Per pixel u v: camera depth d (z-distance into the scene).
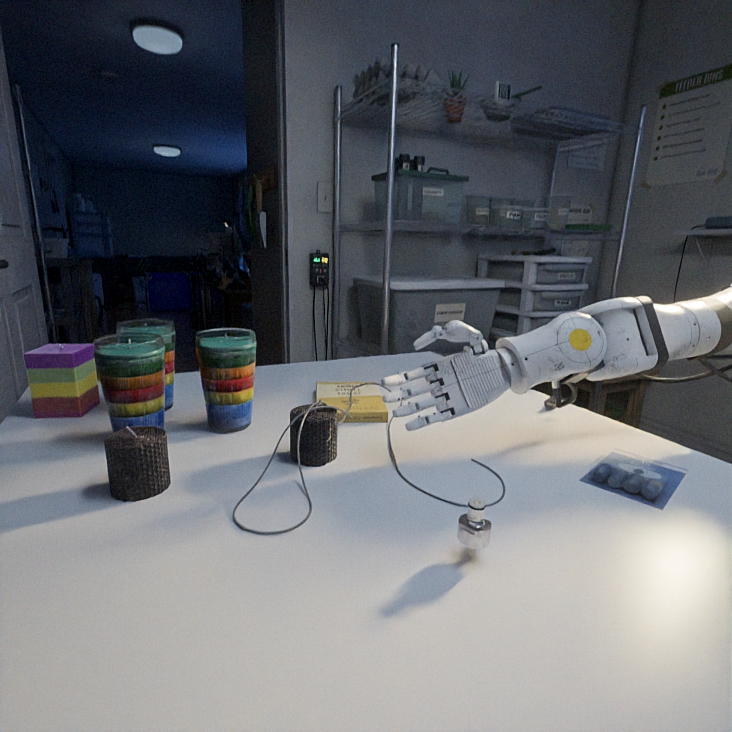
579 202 2.504
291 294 1.916
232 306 4.123
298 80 1.730
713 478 0.554
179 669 0.289
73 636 0.311
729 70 2.043
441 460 0.583
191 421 0.689
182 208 9.066
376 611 0.338
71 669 0.287
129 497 0.472
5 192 1.214
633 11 2.351
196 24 2.799
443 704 0.271
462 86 1.833
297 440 0.530
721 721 0.265
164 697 0.271
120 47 3.160
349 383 0.838
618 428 0.704
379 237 2.031
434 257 2.181
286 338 1.994
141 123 5.182
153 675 0.284
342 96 1.815
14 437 0.618
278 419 0.706
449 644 0.312
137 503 0.470
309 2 1.682
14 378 1.137
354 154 1.892
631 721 0.264
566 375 0.621
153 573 0.372
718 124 2.099
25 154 2.130
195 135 5.696
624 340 0.586
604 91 2.394
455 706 0.270
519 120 1.988
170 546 0.405
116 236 8.689
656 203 2.378
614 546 0.420
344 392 0.785
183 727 0.254
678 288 2.319
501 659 0.301
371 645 0.309
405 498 0.492
